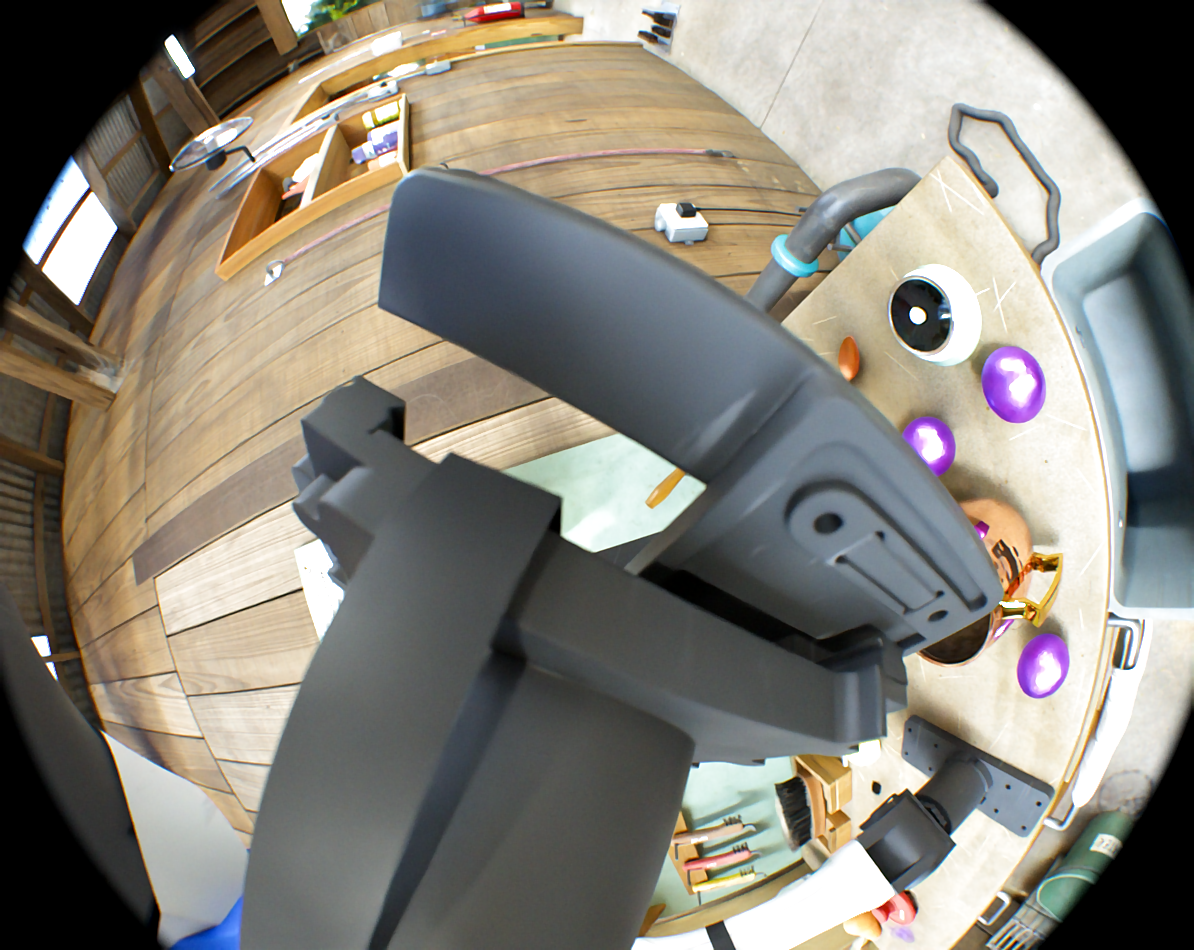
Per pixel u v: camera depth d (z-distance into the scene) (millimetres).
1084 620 61
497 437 582
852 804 328
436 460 570
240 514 519
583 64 782
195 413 524
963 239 95
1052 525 92
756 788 531
